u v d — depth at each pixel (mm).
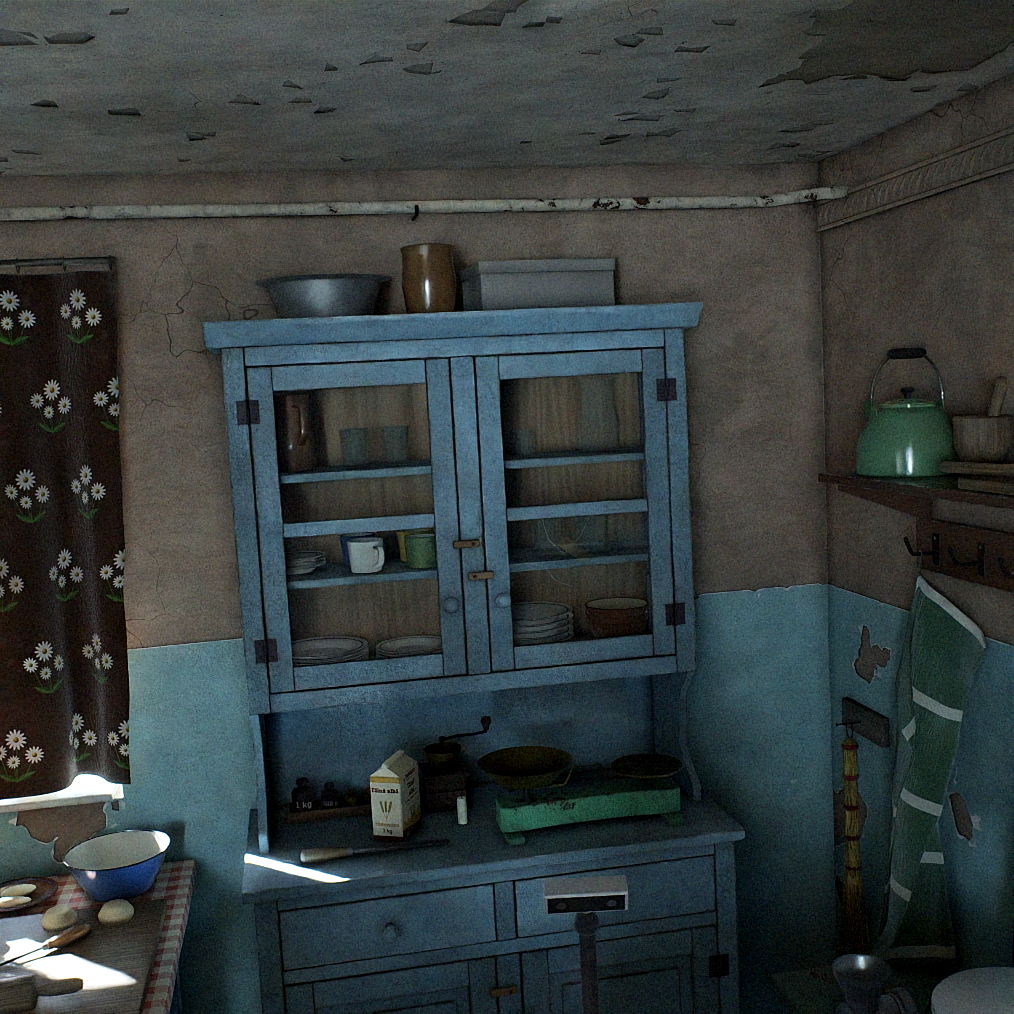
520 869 2365
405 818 2457
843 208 2694
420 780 2770
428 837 2477
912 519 2512
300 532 2389
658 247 2776
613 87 2018
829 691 2963
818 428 2894
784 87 2083
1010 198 2098
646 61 1866
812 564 2923
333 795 2632
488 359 2428
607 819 2525
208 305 2595
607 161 2678
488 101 2070
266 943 2281
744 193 2804
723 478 2859
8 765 2528
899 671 2405
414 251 2449
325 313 2379
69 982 1994
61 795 2634
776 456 2880
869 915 2835
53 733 2553
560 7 1576
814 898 3008
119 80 1817
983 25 1773
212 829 2701
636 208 2690
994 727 2259
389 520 2421
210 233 2581
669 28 1699
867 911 2845
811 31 1757
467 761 2788
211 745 2684
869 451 2222
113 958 2153
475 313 2375
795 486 2896
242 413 2344
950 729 2357
